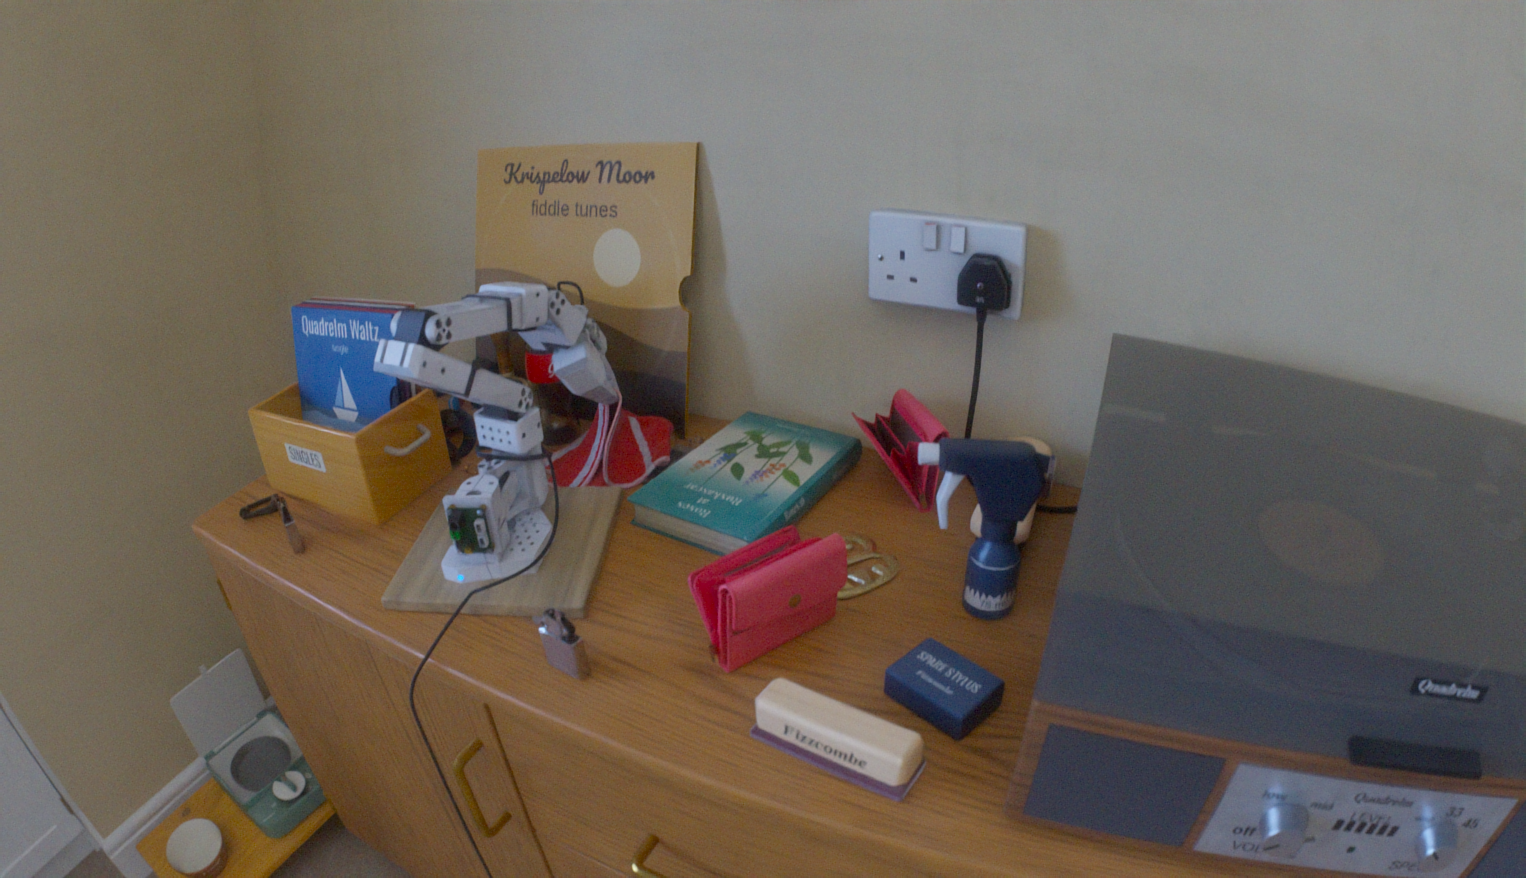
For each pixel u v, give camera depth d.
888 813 0.461
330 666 0.723
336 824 1.215
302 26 0.979
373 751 0.776
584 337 0.748
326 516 0.778
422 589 0.649
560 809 0.617
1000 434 0.802
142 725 1.055
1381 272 0.553
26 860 0.860
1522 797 0.262
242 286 1.170
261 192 1.160
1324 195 0.554
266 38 1.025
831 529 0.737
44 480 0.866
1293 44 0.511
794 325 0.854
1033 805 0.416
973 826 0.446
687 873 0.575
